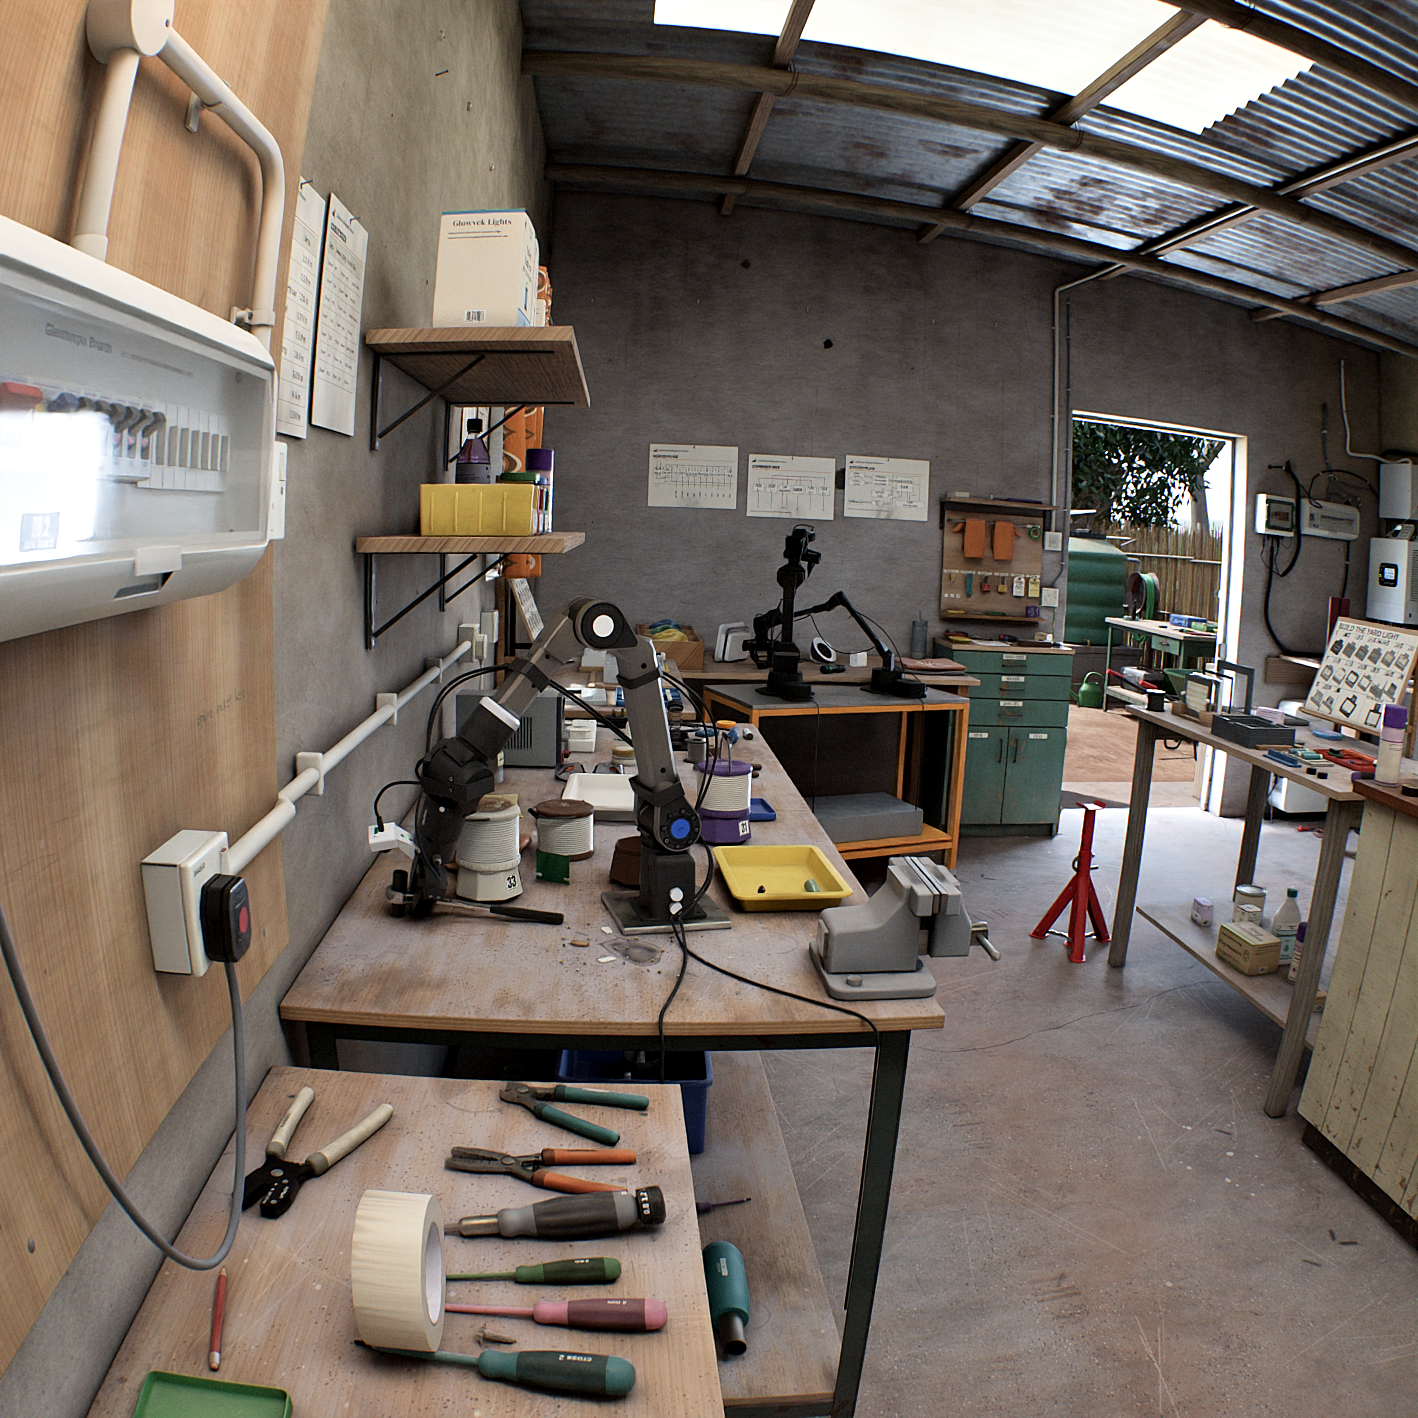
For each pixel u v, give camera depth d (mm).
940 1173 2245
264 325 802
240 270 786
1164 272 4260
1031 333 4875
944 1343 1662
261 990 1055
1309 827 5221
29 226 436
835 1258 1936
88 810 588
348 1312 686
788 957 1338
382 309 1507
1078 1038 2913
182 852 698
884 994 1212
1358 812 2246
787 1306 1522
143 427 487
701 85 2907
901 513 4973
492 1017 1127
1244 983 2769
